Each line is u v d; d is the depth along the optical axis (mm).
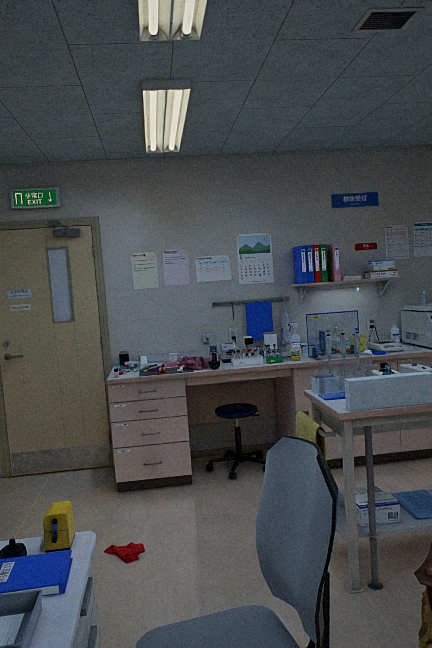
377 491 2817
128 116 3266
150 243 4379
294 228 4504
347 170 4519
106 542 3112
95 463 4445
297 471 1465
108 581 2690
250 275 4489
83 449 4426
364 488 2863
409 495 2865
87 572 1421
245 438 4586
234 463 4059
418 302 4673
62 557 1449
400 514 2658
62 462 4414
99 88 2787
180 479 3928
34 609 1175
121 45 2319
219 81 2808
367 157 4530
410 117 3711
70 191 4279
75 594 1311
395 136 4199
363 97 3223
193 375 3784
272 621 1574
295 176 4473
